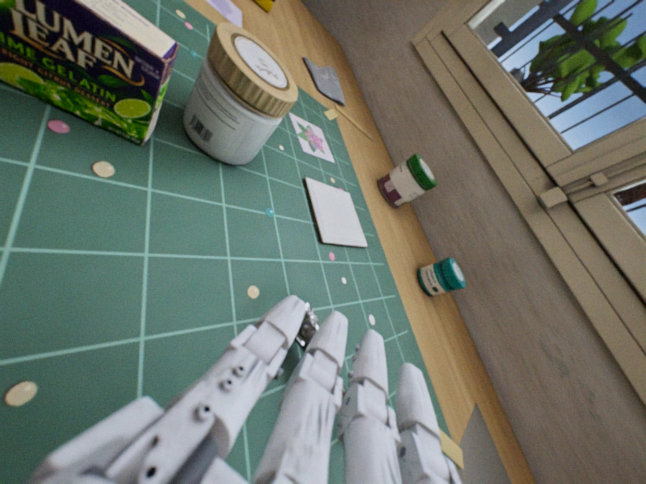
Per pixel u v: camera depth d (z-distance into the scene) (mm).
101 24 111
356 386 76
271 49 416
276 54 421
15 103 130
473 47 549
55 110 142
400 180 459
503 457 360
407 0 715
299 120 365
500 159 496
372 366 86
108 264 128
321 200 297
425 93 643
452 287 395
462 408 337
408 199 480
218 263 172
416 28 683
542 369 427
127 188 151
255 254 199
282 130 317
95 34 114
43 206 120
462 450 292
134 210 149
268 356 63
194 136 196
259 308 180
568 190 407
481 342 496
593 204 391
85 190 135
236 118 178
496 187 505
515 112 479
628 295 361
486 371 469
